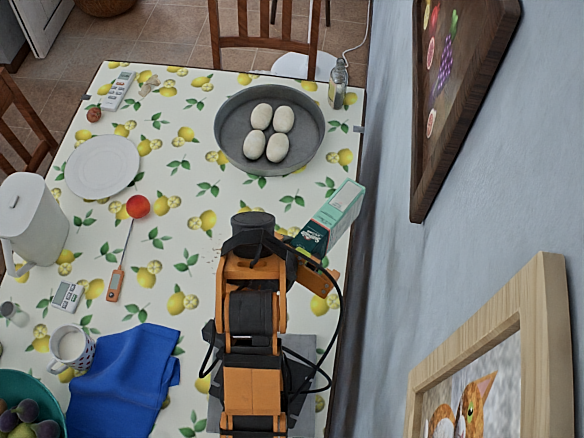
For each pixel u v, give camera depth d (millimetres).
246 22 1613
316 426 918
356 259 1532
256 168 1161
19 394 890
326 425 920
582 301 217
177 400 938
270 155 1203
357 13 2659
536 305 228
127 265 1080
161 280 1065
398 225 826
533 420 205
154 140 1254
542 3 304
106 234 1117
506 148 357
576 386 207
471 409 320
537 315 225
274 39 1659
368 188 1480
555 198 264
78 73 2410
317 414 930
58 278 1060
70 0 2630
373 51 2091
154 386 934
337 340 1006
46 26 2432
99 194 1154
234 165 1208
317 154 1237
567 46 263
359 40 2542
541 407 201
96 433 886
